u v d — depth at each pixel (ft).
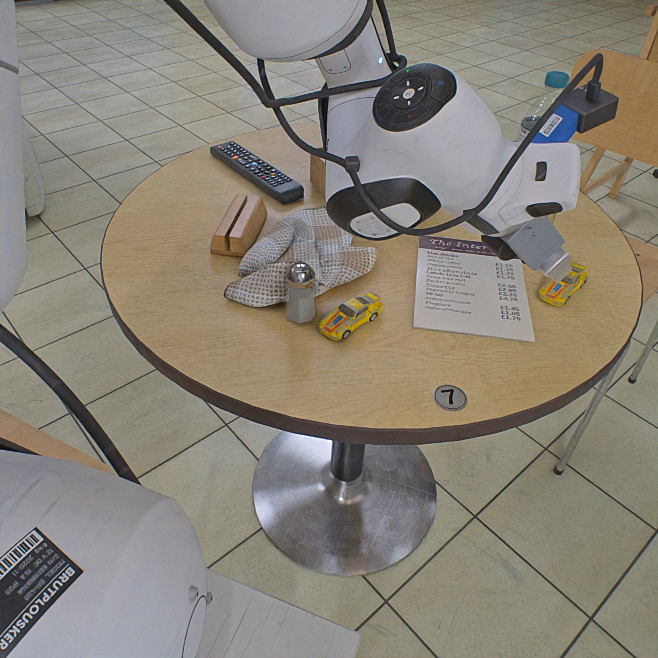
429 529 4.224
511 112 10.510
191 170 3.216
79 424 4.841
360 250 2.532
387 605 3.803
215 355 2.118
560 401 2.034
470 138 1.524
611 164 8.994
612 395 5.292
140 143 9.006
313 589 3.866
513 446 4.817
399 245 2.712
